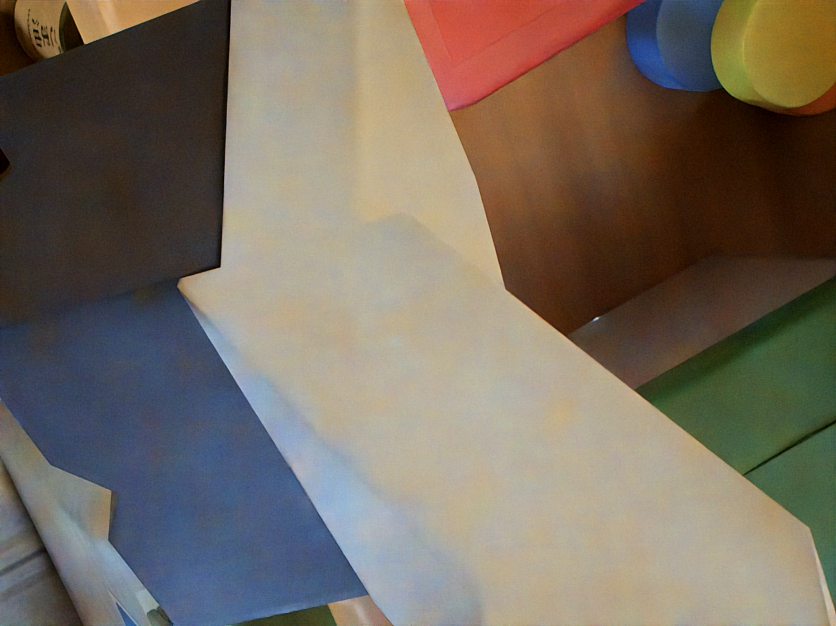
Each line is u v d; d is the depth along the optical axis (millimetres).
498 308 54
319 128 62
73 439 67
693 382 386
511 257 460
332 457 54
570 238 464
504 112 446
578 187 460
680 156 469
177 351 64
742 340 393
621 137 461
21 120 70
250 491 69
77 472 68
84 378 65
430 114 73
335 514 64
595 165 460
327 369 55
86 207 65
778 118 476
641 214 470
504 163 451
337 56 64
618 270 473
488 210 453
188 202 63
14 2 1170
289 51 65
